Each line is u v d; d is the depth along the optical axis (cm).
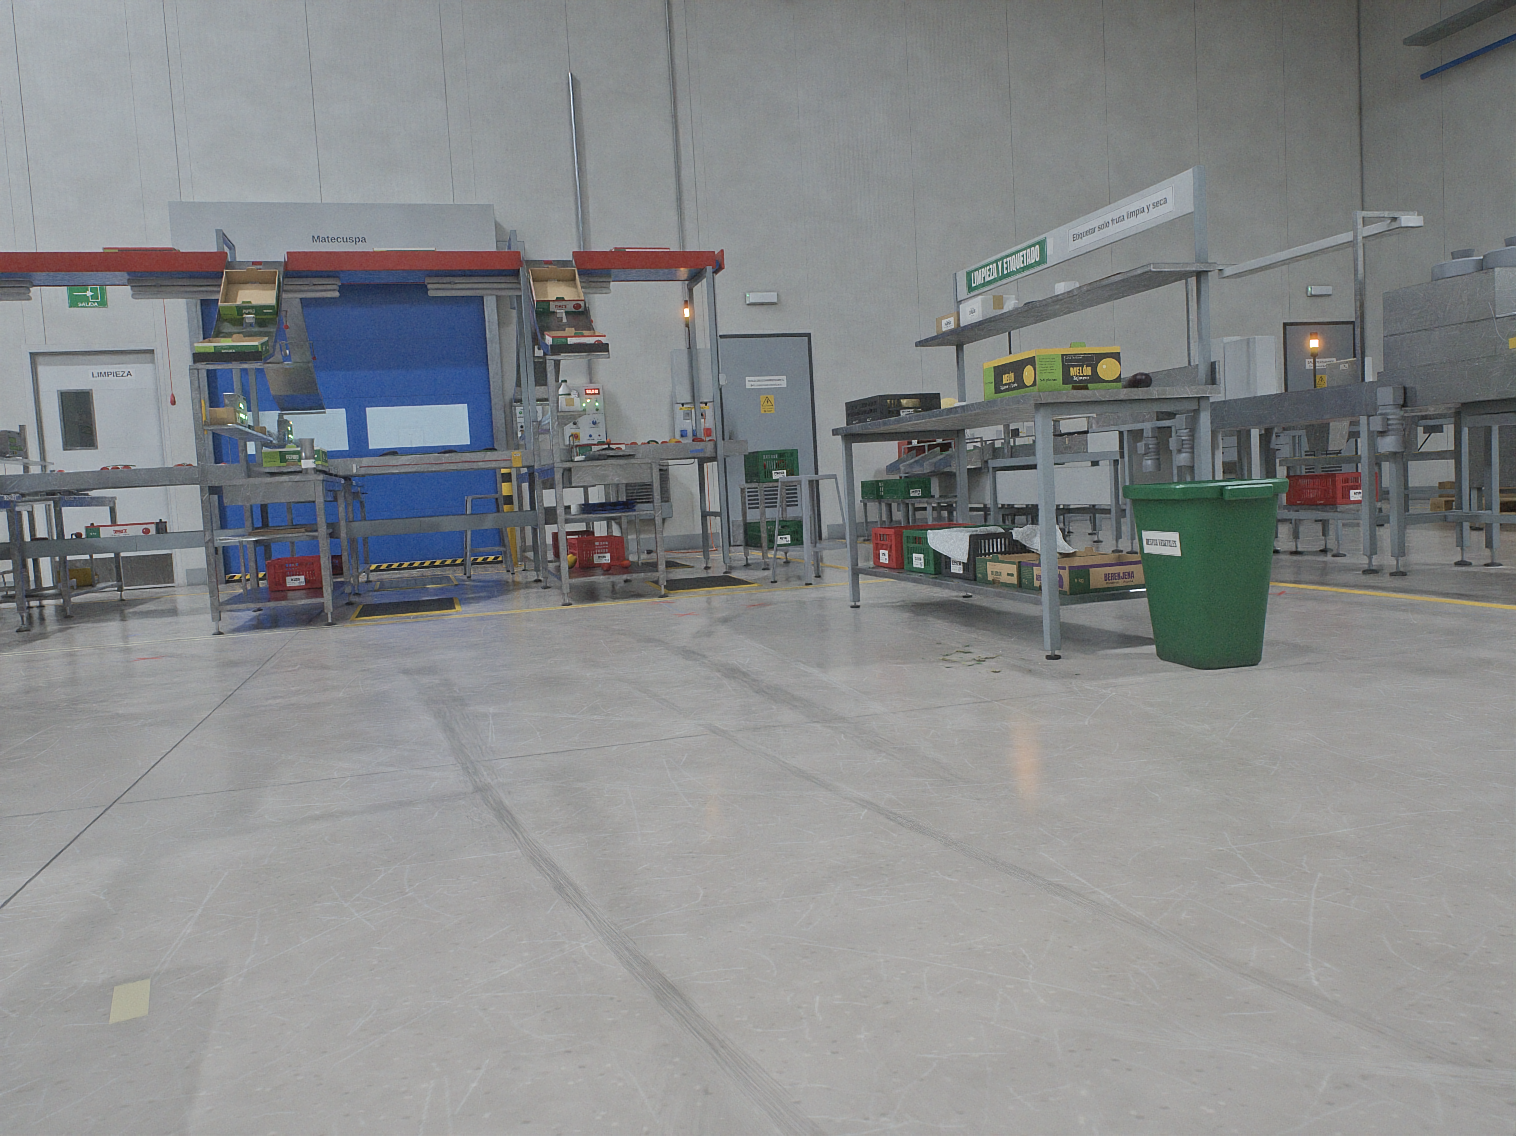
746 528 851.7
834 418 1151.9
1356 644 360.3
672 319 1102.0
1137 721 271.6
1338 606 449.3
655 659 413.8
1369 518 557.1
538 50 1055.4
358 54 1013.6
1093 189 1218.0
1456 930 145.2
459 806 231.1
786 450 811.6
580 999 140.0
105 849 215.3
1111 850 182.5
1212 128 1253.9
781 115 1121.1
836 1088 116.2
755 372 1125.7
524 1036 131.2
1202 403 374.2
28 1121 118.9
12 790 267.5
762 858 188.4
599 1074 121.7
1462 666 315.3
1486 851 172.5
